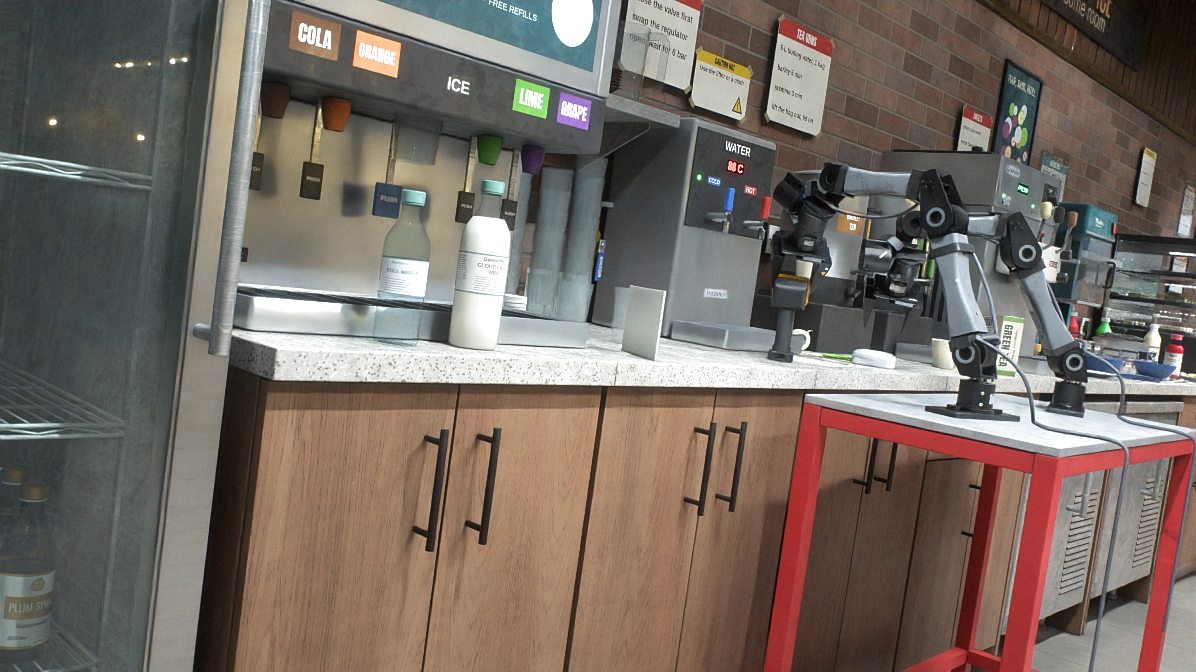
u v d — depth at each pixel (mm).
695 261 2486
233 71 1190
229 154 1200
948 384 2548
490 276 1528
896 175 2038
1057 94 4700
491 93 1642
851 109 3480
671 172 2455
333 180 1688
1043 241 3565
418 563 1454
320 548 1335
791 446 2110
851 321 2854
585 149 1809
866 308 2411
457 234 1885
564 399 1618
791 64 3156
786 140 3236
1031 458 1654
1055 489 1635
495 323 1547
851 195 2161
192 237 1187
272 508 1276
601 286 2592
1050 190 3544
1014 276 2334
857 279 3108
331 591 1356
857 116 3513
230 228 1152
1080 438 1810
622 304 2541
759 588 2099
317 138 1581
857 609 2416
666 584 1874
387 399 1377
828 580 2298
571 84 1762
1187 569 4850
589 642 1743
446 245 1871
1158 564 2378
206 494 1239
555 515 1640
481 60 1624
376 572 1404
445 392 1446
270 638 1300
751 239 2636
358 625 1395
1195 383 4439
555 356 1607
